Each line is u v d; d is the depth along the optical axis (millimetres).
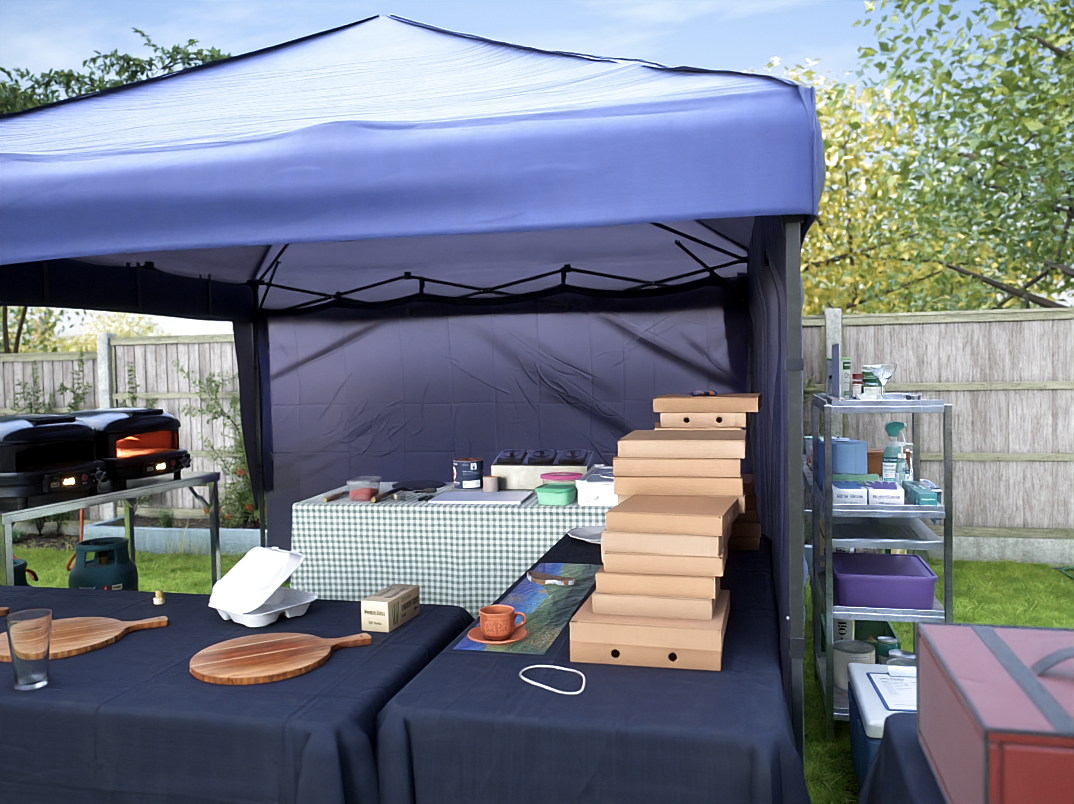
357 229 2013
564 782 1575
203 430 7112
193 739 1647
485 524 3996
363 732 1632
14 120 2914
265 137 2113
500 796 1596
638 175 1848
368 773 1614
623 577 1929
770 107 1808
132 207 2117
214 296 4927
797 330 1844
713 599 1922
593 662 1884
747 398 2688
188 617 2297
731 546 2970
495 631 2003
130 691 1775
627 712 1617
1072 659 1279
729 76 1957
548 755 1584
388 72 2864
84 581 4092
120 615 2329
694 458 2208
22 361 7493
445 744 1628
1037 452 5673
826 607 3101
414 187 1957
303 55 3310
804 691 3580
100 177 2129
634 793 1546
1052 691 1160
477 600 4015
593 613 1938
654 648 1852
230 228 2100
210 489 4600
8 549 3435
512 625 2025
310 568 4176
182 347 7124
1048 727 1049
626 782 1550
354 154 1997
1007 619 4500
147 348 7203
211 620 2265
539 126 1924
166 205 2097
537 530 3950
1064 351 5615
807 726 3252
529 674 1825
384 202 1987
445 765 1625
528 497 4221
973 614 4569
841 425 5892
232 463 6715
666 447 2234
